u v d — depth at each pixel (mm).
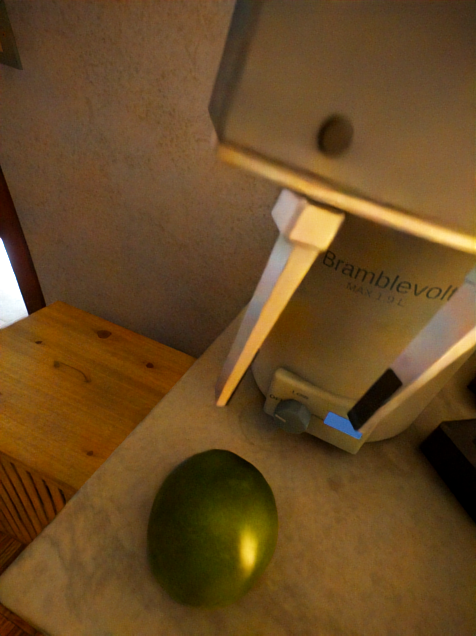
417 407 270
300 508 254
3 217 832
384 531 251
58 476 562
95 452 596
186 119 539
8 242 879
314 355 245
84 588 208
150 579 214
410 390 139
